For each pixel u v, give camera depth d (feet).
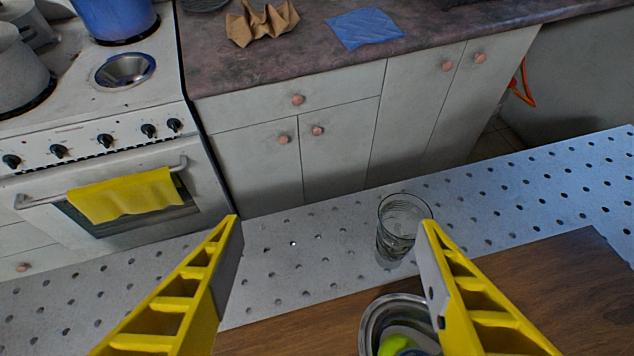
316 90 3.343
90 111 2.707
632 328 1.689
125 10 3.087
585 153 2.369
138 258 2.037
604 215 2.073
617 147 2.389
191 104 3.182
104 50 3.239
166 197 3.398
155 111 2.863
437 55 3.441
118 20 3.111
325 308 1.809
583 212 2.092
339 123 3.825
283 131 3.666
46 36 3.264
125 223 4.041
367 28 3.274
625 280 1.831
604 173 2.260
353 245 2.025
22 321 1.844
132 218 4.348
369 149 4.390
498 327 0.282
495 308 0.300
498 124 6.477
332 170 4.525
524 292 1.815
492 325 0.281
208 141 3.728
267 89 3.161
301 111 3.508
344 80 3.345
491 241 2.004
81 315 1.848
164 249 2.065
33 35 2.674
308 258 1.988
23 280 1.986
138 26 3.247
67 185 3.140
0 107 2.624
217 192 3.875
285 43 3.207
